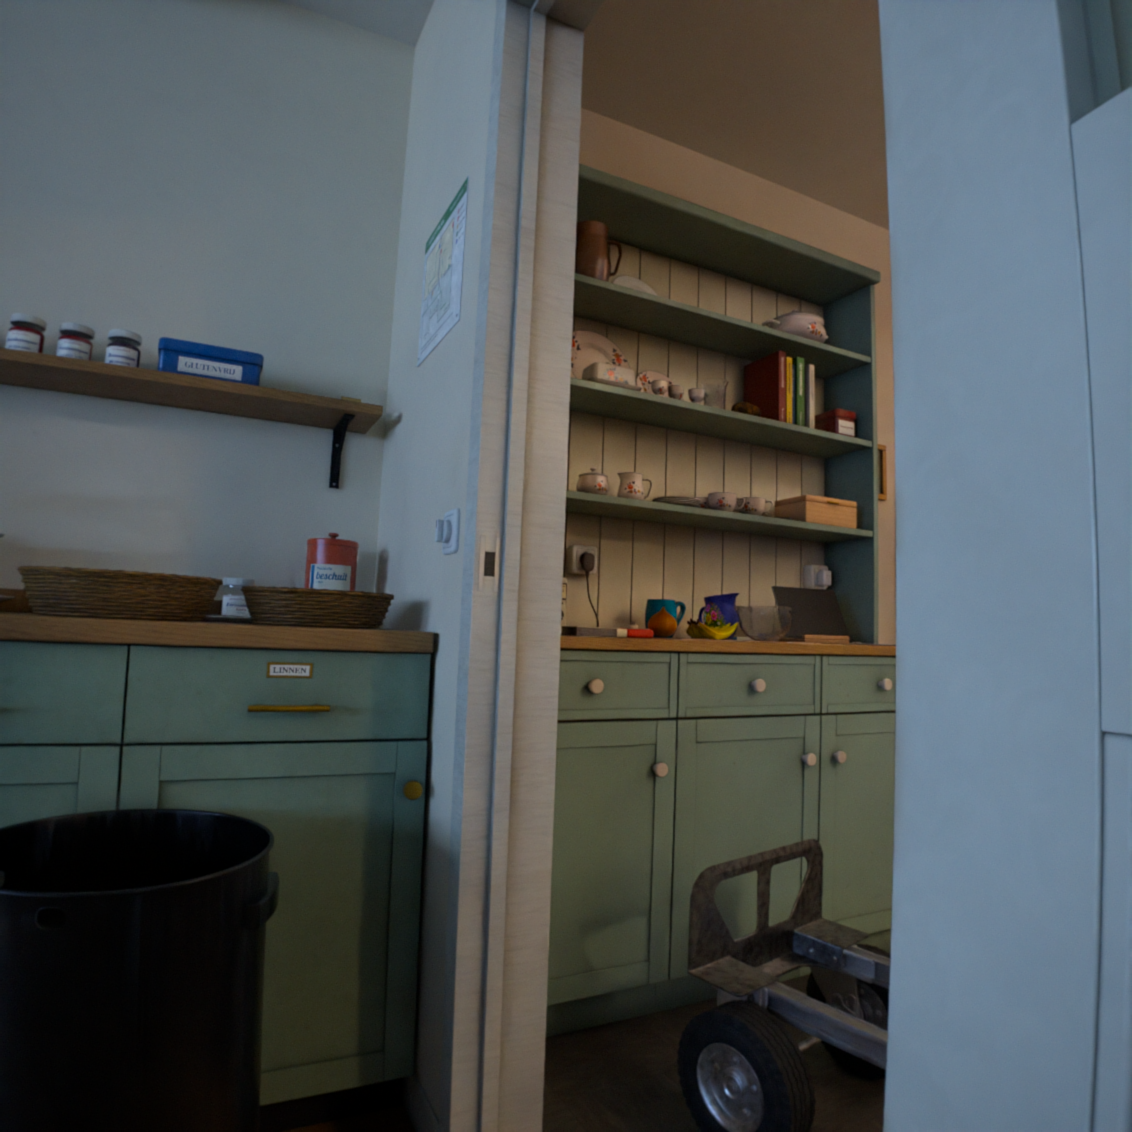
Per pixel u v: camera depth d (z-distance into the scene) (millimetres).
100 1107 744
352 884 1265
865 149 2409
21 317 1464
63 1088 733
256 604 1297
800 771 1919
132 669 1138
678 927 1716
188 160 1756
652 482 2276
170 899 804
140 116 1711
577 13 1326
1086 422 283
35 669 1079
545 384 1280
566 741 1620
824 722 1963
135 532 1658
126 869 1089
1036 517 302
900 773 366
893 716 2084
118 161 1685
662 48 2020
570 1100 1382
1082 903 269
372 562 1898
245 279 1802
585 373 2037
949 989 324
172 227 1732
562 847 1603
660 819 1714
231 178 1800
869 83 2105
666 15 1902
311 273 1876
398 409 1809
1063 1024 271
